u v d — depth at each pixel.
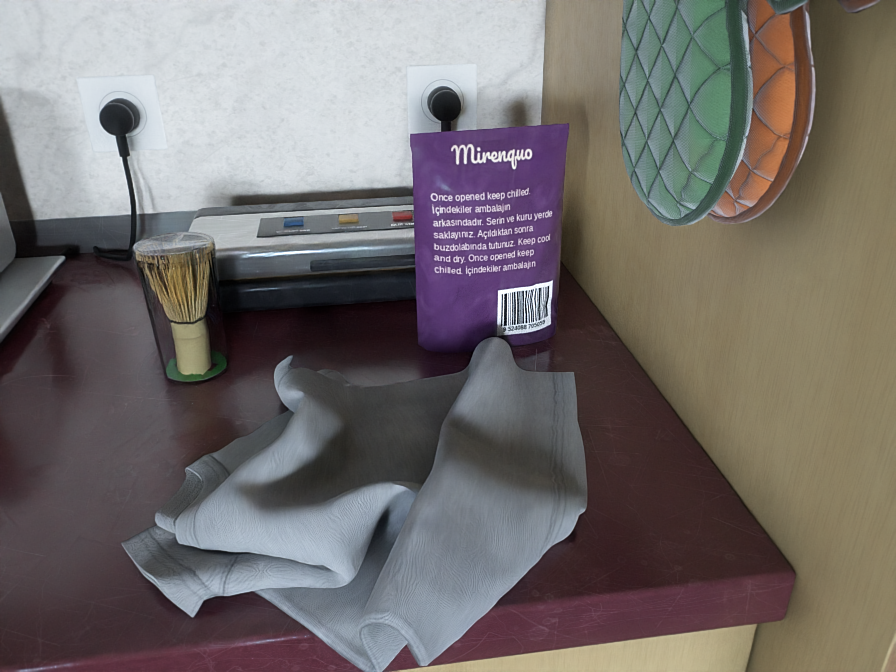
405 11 0.833
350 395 0.591
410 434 0.540
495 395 0.563
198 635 0.399
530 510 0.450
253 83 0.844
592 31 0.706
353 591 0.417
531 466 0.516
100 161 0.859
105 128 0.811
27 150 0.843
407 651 0.415
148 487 0.509
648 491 0.498
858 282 0.363
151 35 0.808
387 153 0.901
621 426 0.565
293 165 0.892
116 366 0.657
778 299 0.433
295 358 0.665
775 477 0.450
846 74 0.361
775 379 0.442
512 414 0.562
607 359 0.657
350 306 0.760
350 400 0.586
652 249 0.606
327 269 0.711
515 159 0.618
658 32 0.407
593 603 0.419
